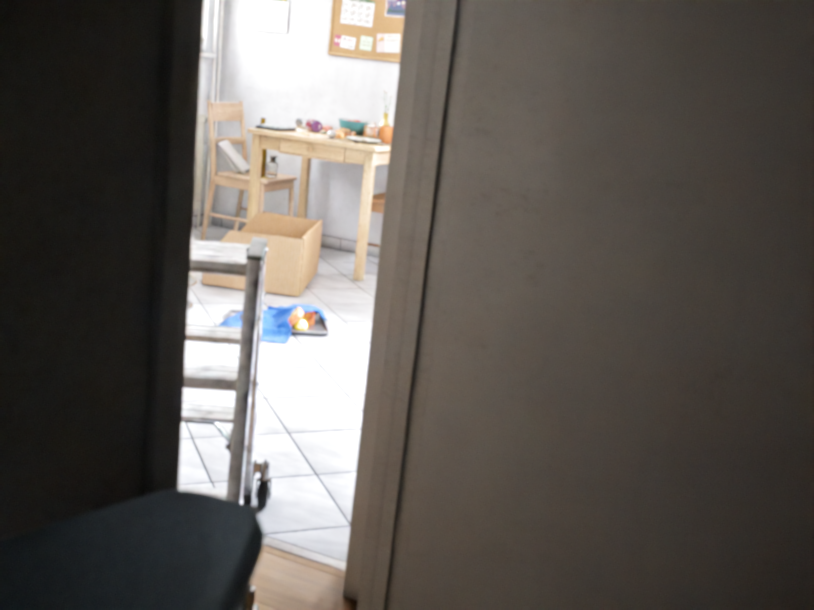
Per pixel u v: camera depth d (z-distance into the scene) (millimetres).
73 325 776
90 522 616
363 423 1970
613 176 1510
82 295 779
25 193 696
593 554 1653
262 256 1875
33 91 683
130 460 891
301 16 5652
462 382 1696
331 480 2648
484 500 1724
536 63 1527
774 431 1481
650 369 1545
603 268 1546
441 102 1642
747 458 1507
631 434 1581
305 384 3397
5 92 659
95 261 786
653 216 1495
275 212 5998
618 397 1578
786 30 1363
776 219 1419
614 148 1500
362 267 5065
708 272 1476
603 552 1644
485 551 1744
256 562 618
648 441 1571
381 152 5027
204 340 2153
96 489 850
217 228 6106
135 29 774
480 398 1687
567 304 1584
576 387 1606
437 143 1660
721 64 1409
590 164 1521
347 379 3502
